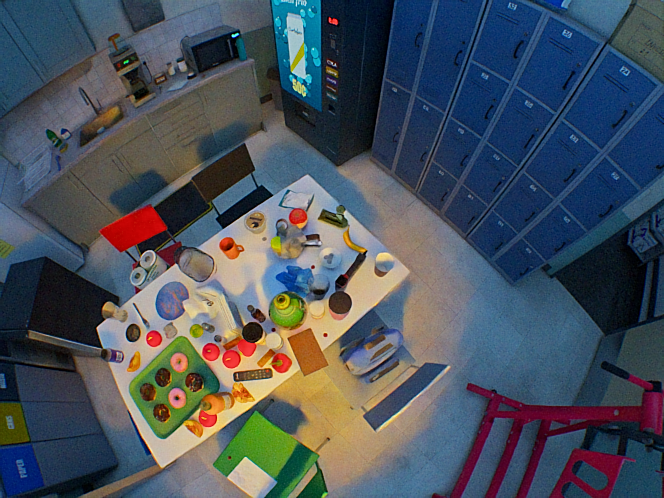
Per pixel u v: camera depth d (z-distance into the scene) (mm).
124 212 2186
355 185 2425
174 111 1857
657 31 417
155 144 1938
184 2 1540
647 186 742
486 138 1439
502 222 1719
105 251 2035
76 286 1338
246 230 1320
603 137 834
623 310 1828
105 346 986
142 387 891
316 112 2148
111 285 1880
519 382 1597
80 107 1531
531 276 2023
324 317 1125
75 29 961
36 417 850
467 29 1056
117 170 1803
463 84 1322
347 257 1262
